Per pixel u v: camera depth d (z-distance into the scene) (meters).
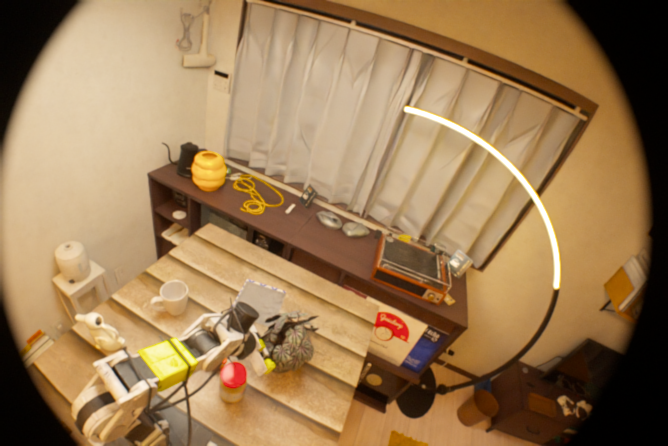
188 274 1.071
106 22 0.950
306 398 0.826
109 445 0.552
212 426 0.700
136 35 1.103
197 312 0.957
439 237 1.589
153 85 1.312
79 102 1.011
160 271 1.045
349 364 0.951
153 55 1.232
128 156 1.361
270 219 1.472
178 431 0.632
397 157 1.491
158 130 1.471
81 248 1.169
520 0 0.959
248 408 0.762
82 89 0.998
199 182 1.465
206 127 1.816
